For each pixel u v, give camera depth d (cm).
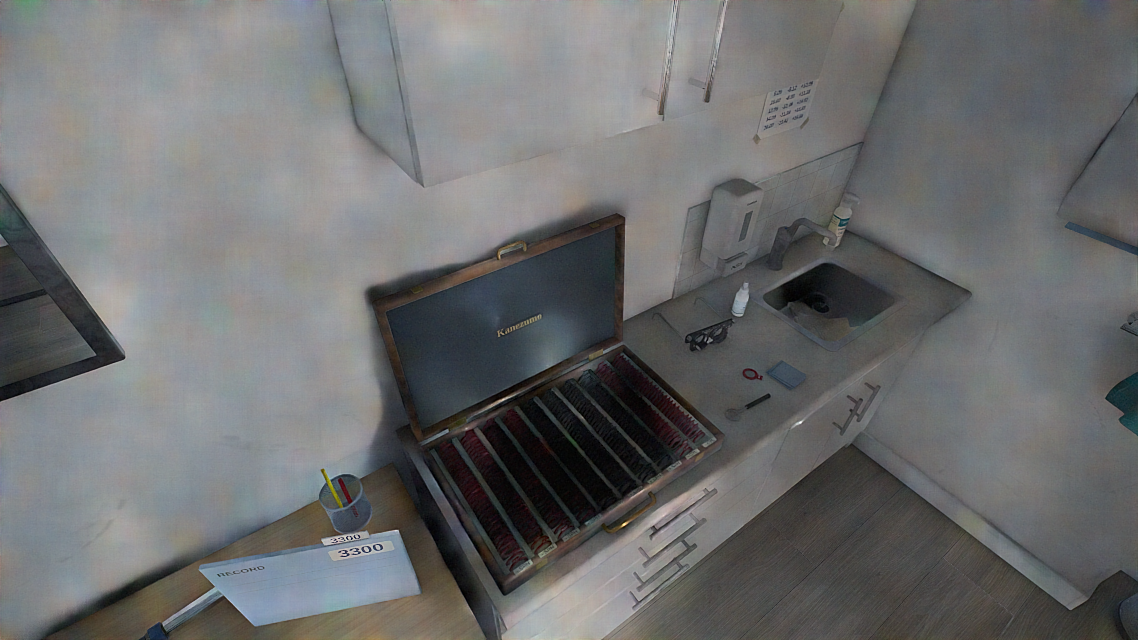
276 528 112.5
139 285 75.6
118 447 86.9
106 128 64.2
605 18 67.7
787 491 206.6
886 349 145.2
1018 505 178.1
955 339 174.8
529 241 114.3
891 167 171.2
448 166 66.4
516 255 105.4
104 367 78.9
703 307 157.1
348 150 82.1
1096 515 160.2
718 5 77.2
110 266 72.3
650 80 77.5
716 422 125.5
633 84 76.1
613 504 103.8
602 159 113.5
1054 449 162.9
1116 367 143.1
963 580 182.4
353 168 84.0
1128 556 157.3
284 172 78.5
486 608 107.6
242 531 112.5
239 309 85.9
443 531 120.0
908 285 166.9
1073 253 141.6
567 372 130.0
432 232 99.0
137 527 97.2
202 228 76.3
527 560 97.6
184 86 66.3
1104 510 157.9
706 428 119.7
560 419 121.0
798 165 160.8
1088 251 138.9
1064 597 175.5
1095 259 138.3
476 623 99.5
